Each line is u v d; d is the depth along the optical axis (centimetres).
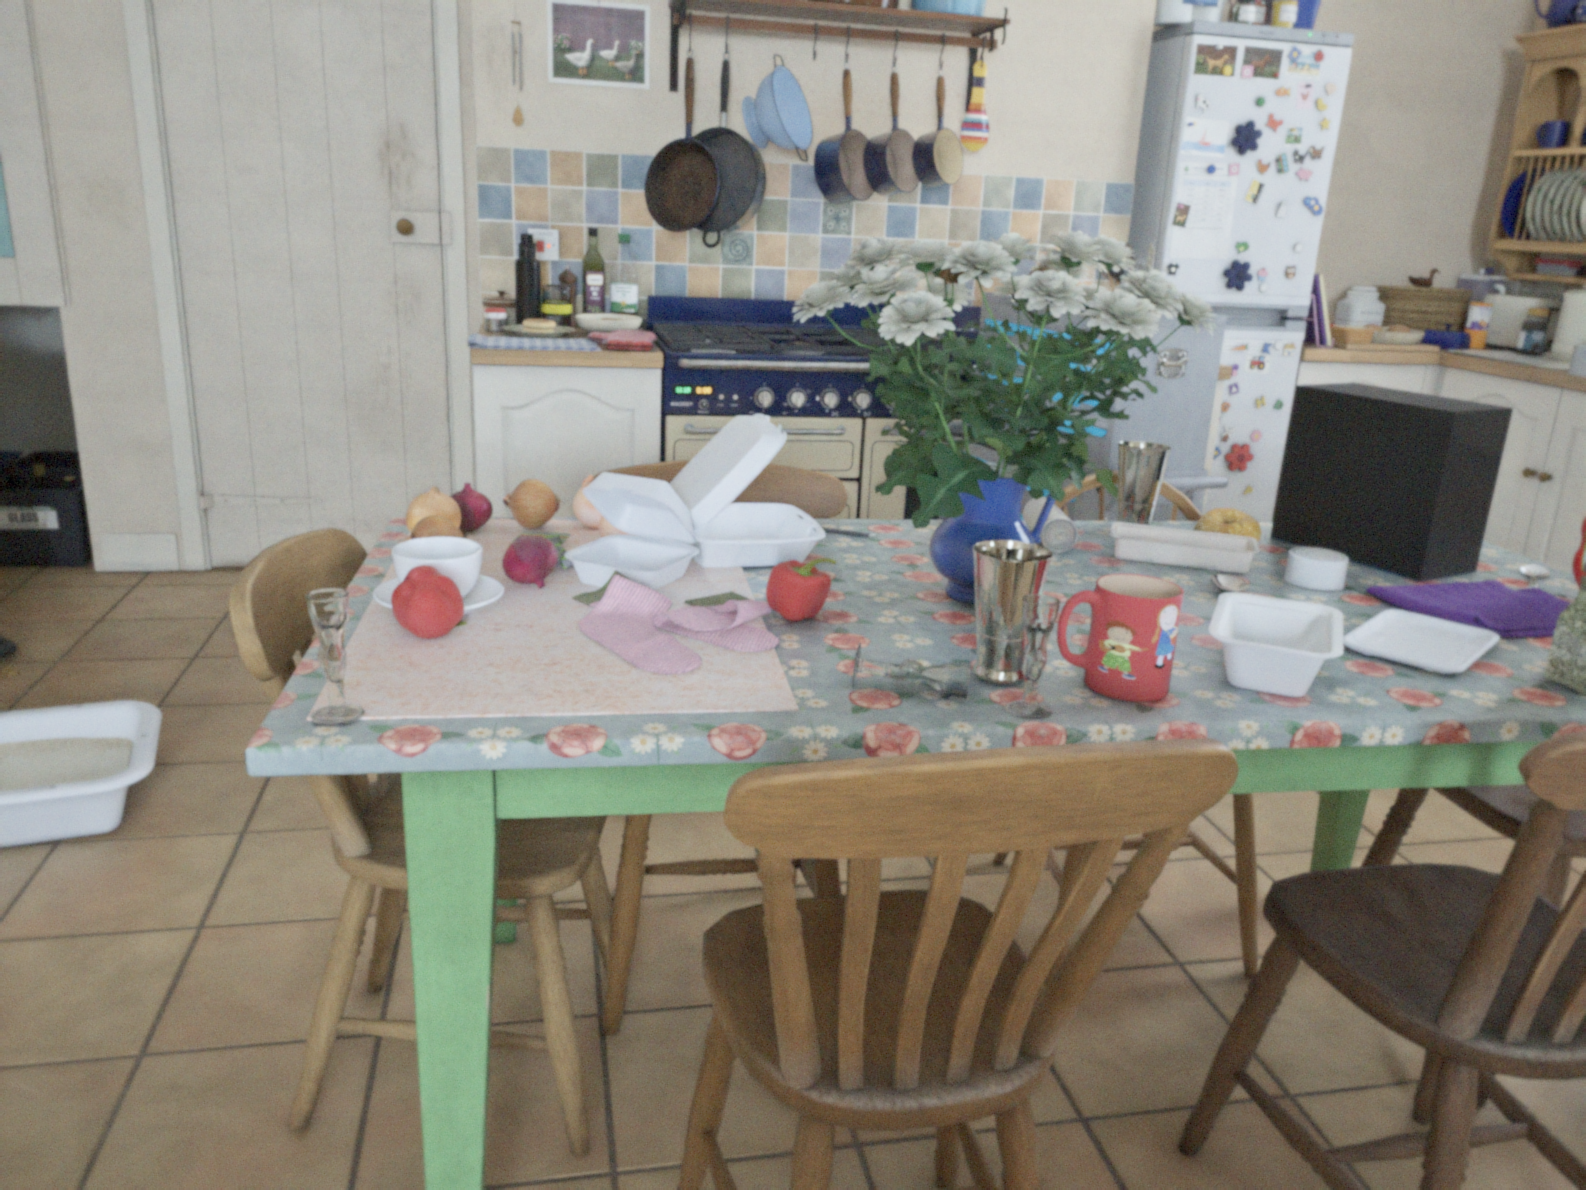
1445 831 272.6
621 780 125.5
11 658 329.9
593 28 342.2
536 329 330.9
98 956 205.8
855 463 332.8
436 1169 135.8
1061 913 107.4
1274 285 396.4
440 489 421.5
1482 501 190.3
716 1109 146.6
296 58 372.5
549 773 124.0
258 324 393.5
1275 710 134.7
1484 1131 155.4
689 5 336.6
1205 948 223.7
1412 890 160.4
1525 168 435.4
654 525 173.6
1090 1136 176.5
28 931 211.6
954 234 380.3
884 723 126.2
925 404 157.2
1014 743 126.5
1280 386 408.2
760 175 338.8
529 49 340.7
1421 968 143.7
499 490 315.7
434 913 125.9
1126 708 133.2
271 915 219.7
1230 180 382.3
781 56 341.8
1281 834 267.6
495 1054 187.0
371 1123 172.0
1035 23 366.2
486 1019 131.0
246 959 207.0
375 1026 166.9
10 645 328.8
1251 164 382.1
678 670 136.0
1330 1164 148.3
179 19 363.2
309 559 168.2
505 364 304.2
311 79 375.0
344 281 394.7
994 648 136.8
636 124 352.4
